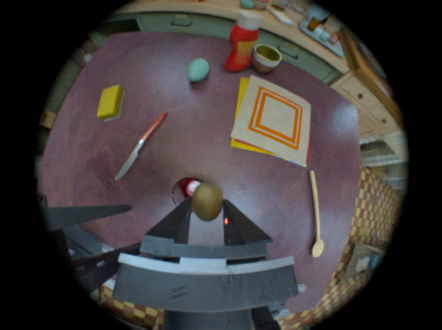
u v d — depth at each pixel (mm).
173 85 316
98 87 291
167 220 81
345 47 437
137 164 284
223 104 323
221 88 329
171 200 285
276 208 307
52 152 247
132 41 324
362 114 640
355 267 993
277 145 321
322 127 354
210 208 131
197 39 347
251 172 311
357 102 581
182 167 296
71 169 255
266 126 324
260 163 315
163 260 69
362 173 1343
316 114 357
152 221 273
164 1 327
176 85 317
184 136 304
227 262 63
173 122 305
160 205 280
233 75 338
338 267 1144
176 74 321
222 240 286
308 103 354
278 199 310
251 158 314
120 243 254
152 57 322
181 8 355
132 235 262
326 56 397
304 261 298
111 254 69
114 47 314
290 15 397
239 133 314
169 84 315
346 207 335
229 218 112
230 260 59
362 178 1334
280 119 331
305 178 325
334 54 387
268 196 308
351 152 362
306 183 324
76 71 993
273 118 329
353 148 367
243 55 272
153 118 301
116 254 68
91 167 266
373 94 451
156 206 279
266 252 56
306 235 308
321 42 363
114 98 258
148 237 57
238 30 195
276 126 327
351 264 1004
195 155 302
